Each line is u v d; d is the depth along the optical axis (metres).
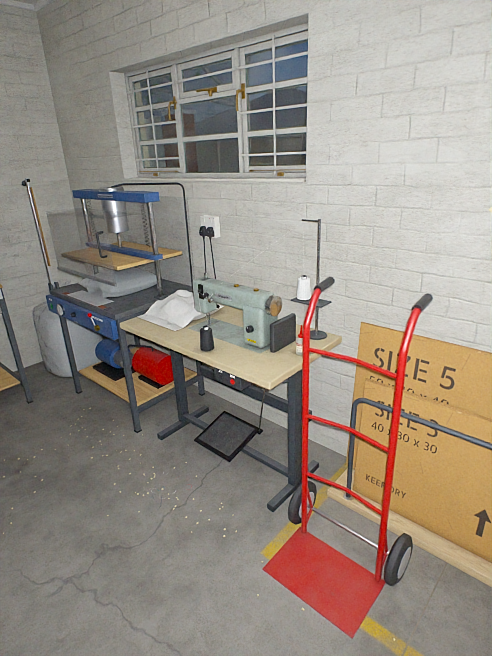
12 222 3.178
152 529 1.919
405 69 1.531
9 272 3.243
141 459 2.369
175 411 2.803
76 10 2.678
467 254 1.586
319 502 2.026
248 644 1.453
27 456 2.435
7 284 3.252
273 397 2.250
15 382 2.903
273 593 1.617
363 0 1.552
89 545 1.853
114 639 1.486
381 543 1.555
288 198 2.046
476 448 1.583
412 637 1.452
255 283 2.373
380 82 1.601
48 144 3.243
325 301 1.915
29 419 2.786
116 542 1.862
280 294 2.274
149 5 2.255
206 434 2.349
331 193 1.884
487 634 1.451
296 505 1.822
